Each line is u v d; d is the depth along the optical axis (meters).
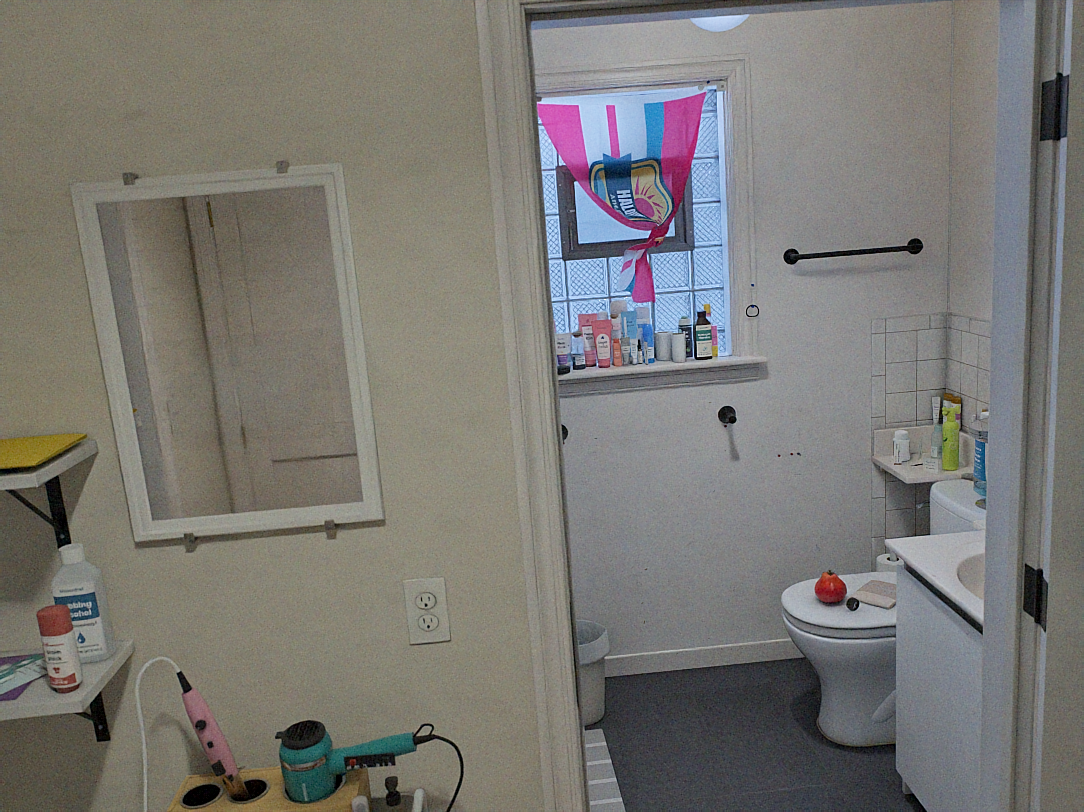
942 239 3.209
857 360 3.281
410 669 1.554
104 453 1.447
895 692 2.881
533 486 1.488
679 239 3.284
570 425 3.268
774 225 3.164
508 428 1.478
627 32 3.005
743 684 3.342
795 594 2.976
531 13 1.385
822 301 3.229
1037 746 1.618
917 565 2.359
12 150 1.346
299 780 1.418
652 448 3.304
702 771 2.851
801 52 3.050
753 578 3.432
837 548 3.427
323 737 1.435
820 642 2.797
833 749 2.911
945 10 3.050
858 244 3.195
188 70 1.338
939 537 2.532
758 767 2.849
